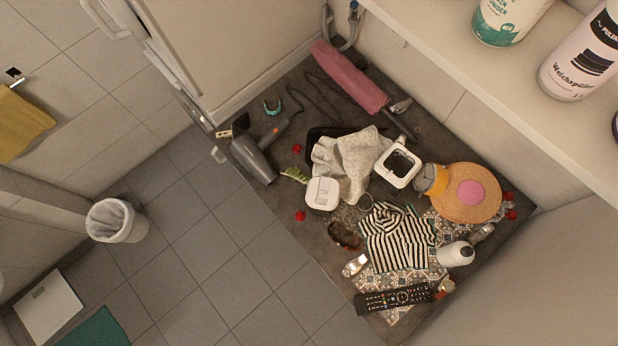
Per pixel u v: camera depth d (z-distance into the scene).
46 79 1.372
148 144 2.076
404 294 0.948
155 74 1.723
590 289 0.512
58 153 1.675
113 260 1.975
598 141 0.512
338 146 1.038
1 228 1.523
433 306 0.956
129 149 1.995
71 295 1.901
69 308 1.880
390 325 0.947
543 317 0.548
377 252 1.010
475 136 1.042
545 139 0.520
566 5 0.593
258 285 1.874
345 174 1.027
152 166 2.146
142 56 1.595
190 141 2.183
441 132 1.119
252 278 1.889
